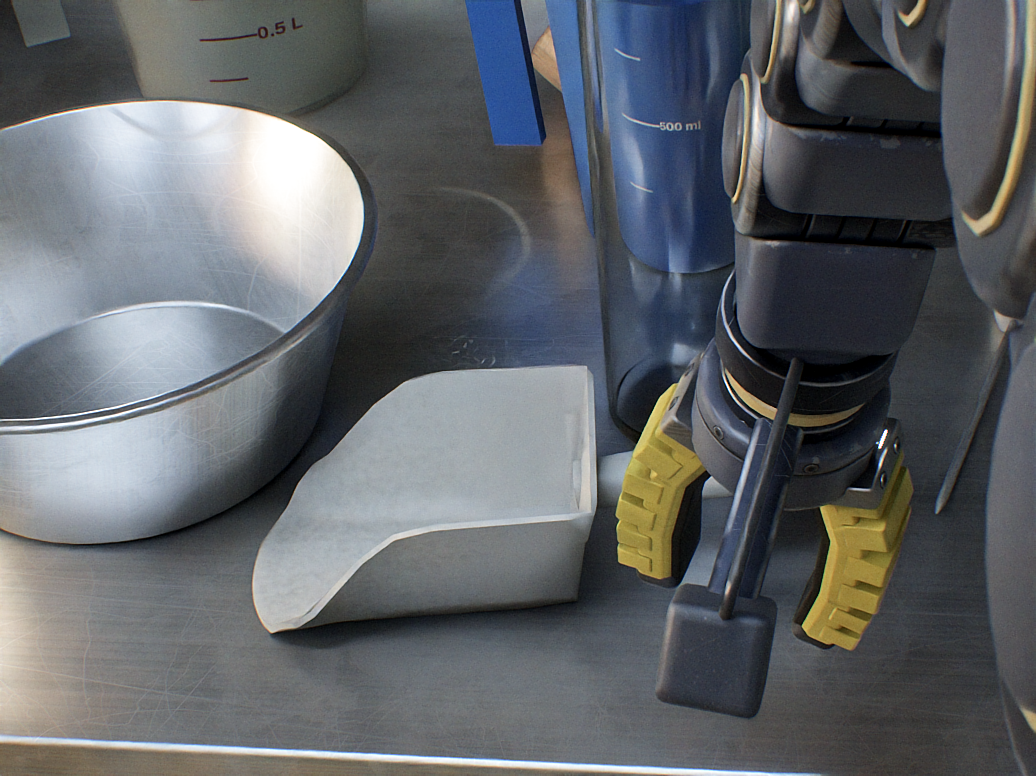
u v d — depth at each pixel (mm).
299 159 850
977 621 718
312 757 699
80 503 759
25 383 868
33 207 880
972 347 835
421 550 707
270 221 870
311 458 819
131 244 894
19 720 722
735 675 472
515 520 698
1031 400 175
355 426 779
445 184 964
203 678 730
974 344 837
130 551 786
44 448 727
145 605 762
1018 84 198
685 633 473
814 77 393
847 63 377
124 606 763
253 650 739
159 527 782
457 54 1058
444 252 921
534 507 781
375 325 884
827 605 600
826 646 616
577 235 922
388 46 1071
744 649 471
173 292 900
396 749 696
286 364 751
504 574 721
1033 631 171
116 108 875
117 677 735
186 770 712
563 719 700
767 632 470
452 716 706
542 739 694
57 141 876
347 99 1033
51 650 748
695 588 488
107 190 886
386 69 1053
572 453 772
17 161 873
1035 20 196
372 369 860
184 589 767
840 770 672
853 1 336
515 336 869
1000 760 669
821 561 588
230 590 764
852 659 709
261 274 881
